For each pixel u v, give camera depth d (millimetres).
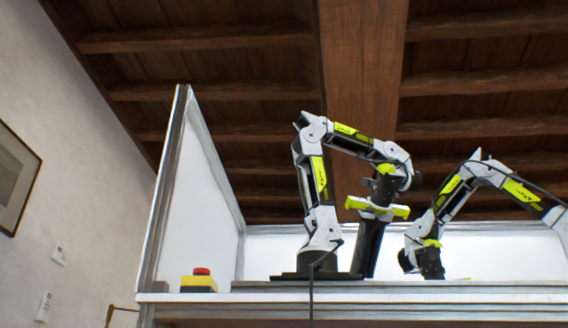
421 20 2328
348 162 2782
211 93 2851
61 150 2506
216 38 2475
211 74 2882
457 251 1878
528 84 2569
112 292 2972
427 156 3365
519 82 2560
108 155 3001
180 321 965
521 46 2500
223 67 2818
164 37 2541
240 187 3973
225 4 2426
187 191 1336
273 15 2447
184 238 1297
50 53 2449
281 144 3434
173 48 2571
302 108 3058
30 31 2299
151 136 3327
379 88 2237
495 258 1844
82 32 2636
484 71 2624
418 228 1337
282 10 2414
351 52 2056
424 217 1339
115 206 3062
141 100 2990
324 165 1169
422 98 2886
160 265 1116
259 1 2384
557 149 3252
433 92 2662
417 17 2344
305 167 1217
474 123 2951
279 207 4294
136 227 3351
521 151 3285
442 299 894
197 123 1402
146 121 3354
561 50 2511
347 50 2047
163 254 1137
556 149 3253
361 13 1883
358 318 904
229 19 2505
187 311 960
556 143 3205
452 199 1346
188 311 960
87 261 2705
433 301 894
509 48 2516
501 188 1185
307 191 1181
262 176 3858
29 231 2225
